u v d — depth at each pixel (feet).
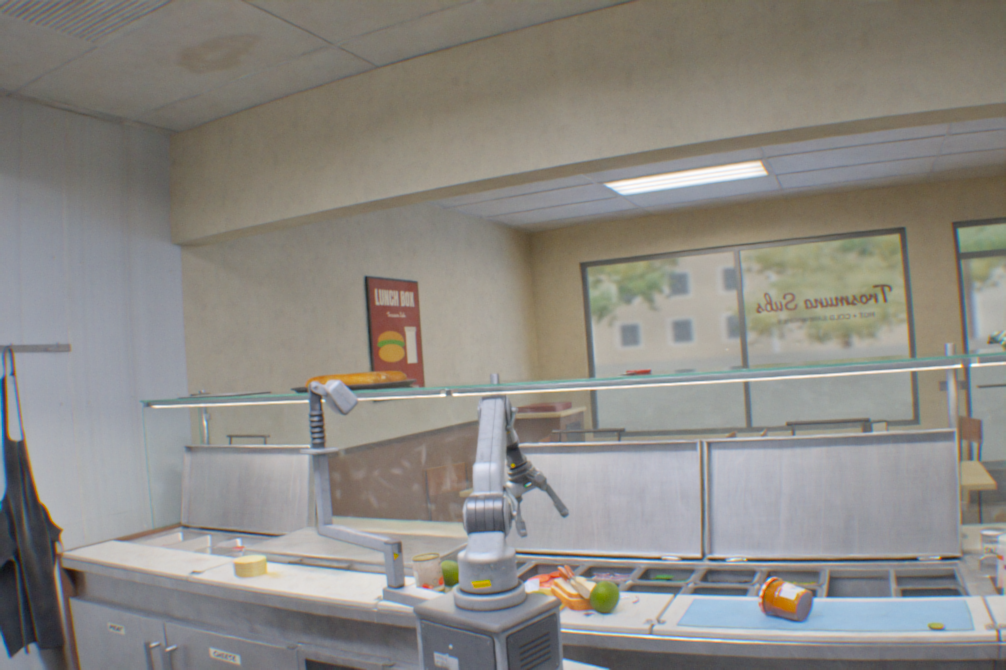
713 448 7.316
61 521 9.578
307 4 7.904
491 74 9.206
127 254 10.979
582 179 17.626
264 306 13.689
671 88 8.227
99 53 8.366
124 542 9.031
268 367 13.674
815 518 6.771
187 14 7.750
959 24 6.842
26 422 9.245
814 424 6.895
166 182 11.736
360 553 7.682
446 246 19.960
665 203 21.196
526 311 24.312
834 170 17.780
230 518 9.962
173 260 11.808
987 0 6.696
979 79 6.786
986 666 4.393
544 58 8.893
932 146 15.517
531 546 7.993
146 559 8.128
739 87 7.894
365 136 10.043
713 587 6.397
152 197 11.464
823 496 6.772
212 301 12.536
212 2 7.561
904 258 20.040
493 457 4.595
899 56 7.136
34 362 9.430
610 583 5.737
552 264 24.593
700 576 6.720
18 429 9.125
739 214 21.949
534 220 22.682
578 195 19.432
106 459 10.374
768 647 4.901
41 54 8.094
